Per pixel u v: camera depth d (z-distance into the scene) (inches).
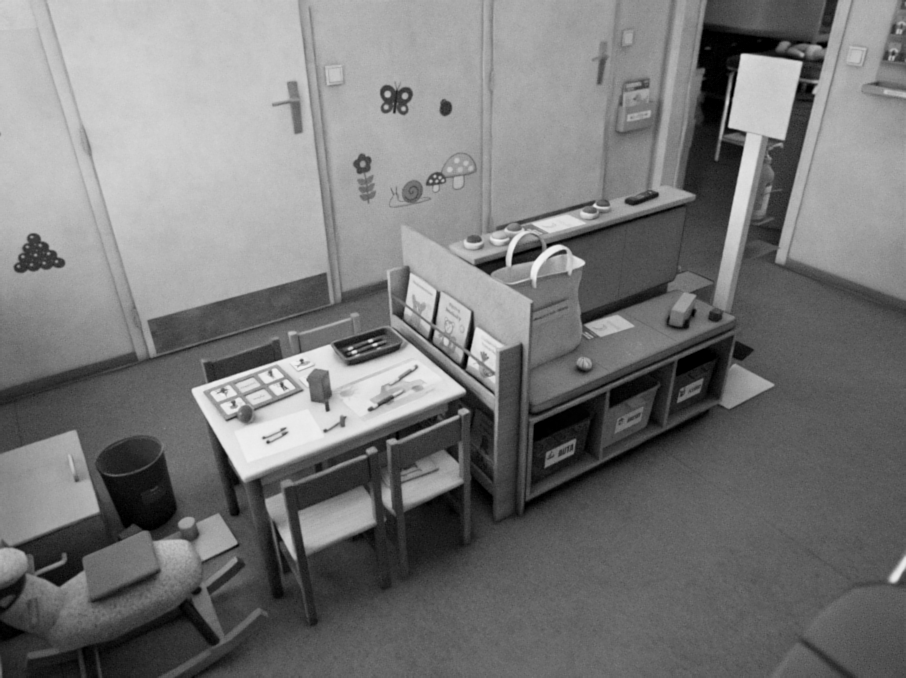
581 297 95.63
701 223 176.39
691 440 102.30
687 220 178.36
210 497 93.80
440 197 145.47
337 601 78.85
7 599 57.67
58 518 73.86
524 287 80.86
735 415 107.30
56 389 116.90
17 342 111.85
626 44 155.17
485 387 82.92
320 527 73.83
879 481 94.10
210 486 95.66
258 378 82.50
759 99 89.57
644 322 97.52
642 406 96.68
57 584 75.65
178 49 105.63
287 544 71.96
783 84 86.29
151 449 90.25
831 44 131.26
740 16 249.82
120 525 89.64
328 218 132.61
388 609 77.79
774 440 101.95
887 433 102.87
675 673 70.51
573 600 78.38
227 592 80.21
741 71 90.52
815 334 127.92
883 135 128.75
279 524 74.31
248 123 116.11
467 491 81.08
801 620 75.59
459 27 131.16
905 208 129.30
